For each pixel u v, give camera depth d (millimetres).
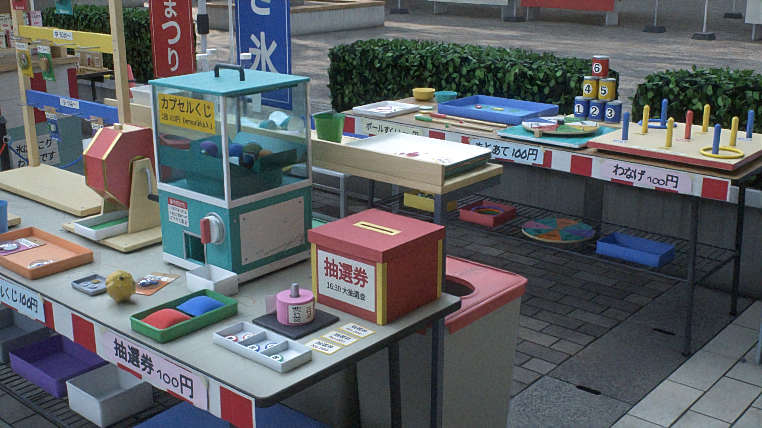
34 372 2443
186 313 1889
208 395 1646
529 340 3381
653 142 3244
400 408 2104
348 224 1945
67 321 1948
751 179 3679
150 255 2242
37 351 2598
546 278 3991
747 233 3709
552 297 3782
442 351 2128
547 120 3596
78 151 4589
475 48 4716
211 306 1862
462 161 2082
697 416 2834
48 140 4447
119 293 1916
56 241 2301
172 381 1711
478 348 2321
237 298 1975
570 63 4258
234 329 1792
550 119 3616
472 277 2440
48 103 2840
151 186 2357
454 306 1944
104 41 2550
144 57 6320
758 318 3560
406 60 4768
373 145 2301
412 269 1875
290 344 1721
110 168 2273
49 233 2318
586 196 4205
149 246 2307
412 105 4090
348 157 2160
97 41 2573
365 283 1836
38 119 4382
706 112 3393
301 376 1624
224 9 14424
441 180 1988
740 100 3666
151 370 1753
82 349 2579
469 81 4541
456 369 2261
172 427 2169
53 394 2396
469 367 2309
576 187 4200
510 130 3534
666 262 3360
